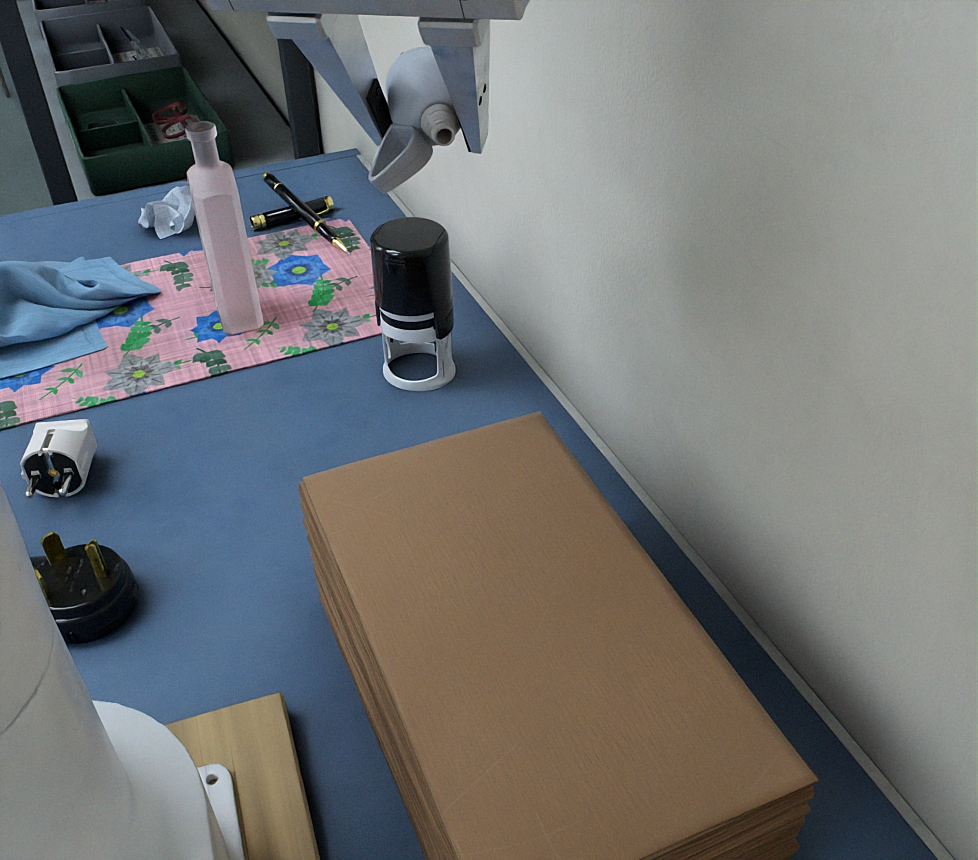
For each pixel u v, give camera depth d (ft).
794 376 1.387
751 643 1.636
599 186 1.766
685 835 1.079
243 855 1.304
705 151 1.437
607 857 1.061
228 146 3.683
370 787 1.445
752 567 1.636
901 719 1.375
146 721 1.196
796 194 1.276
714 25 1.337
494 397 2.172
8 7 2.996
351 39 1.387
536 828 1.088
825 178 1.218
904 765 1.397
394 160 1.443
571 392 2.141
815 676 1.549
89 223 2.852
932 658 1.278
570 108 1.787
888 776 1.441
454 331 2.379
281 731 1.465
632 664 1.257
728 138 1.377
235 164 3.777
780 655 1.616
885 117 1.101
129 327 2.407
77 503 1.931
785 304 1.361
